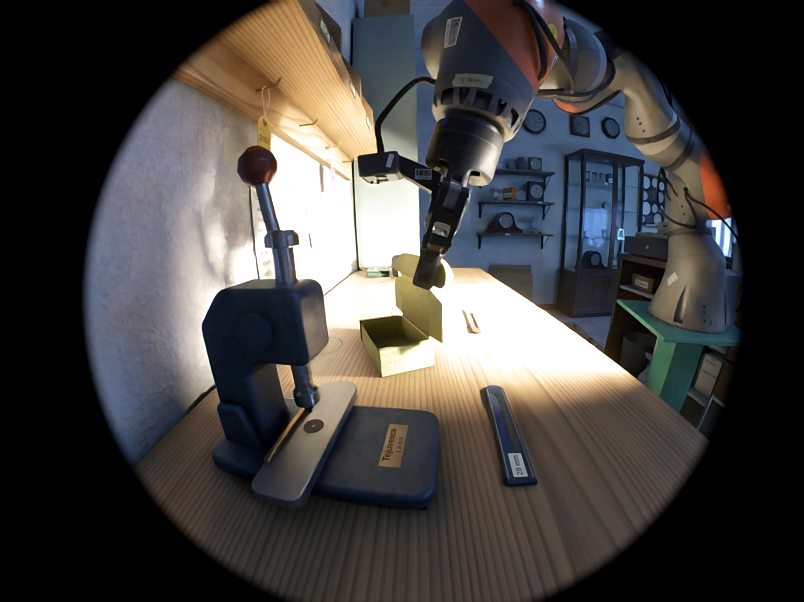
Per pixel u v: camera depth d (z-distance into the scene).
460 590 0.086
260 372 0.162
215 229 0.271
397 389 0.259
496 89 0.202
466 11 0.181
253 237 0.354
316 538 0.113
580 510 0.119
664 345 0.602
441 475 0.159
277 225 0.167
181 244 0.219
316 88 0.364
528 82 0.206
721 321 0.438
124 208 0.146
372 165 0.253
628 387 0.229
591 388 0.238
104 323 0.132
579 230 2.669
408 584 0.091
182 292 0.222
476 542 0.112
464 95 0.214
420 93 2.606
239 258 0.322
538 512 0.124
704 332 0.453
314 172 0.586
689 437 0.146
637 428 0.174
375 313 0.493
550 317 0.445
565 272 3.021
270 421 0.168
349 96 0.408
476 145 0.228
